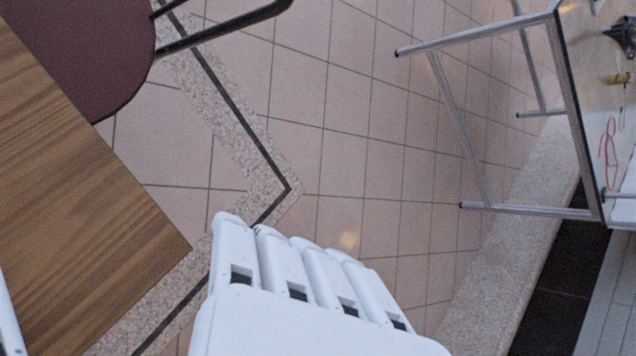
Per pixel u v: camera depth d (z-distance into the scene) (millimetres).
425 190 2404
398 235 2247
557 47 1682
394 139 2205
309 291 142
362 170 2046
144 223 498
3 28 405
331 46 1889
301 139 1786
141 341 1225
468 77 2691
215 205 1372
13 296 415
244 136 1438
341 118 1942
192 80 1309
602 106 1972
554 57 1705
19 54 413
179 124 1285
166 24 1251
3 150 407
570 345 2095
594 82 1884
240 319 105
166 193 1263
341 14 1925
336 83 1915
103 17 717
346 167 1971
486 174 2882
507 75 3057
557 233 2655
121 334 1187
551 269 2478
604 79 1982
